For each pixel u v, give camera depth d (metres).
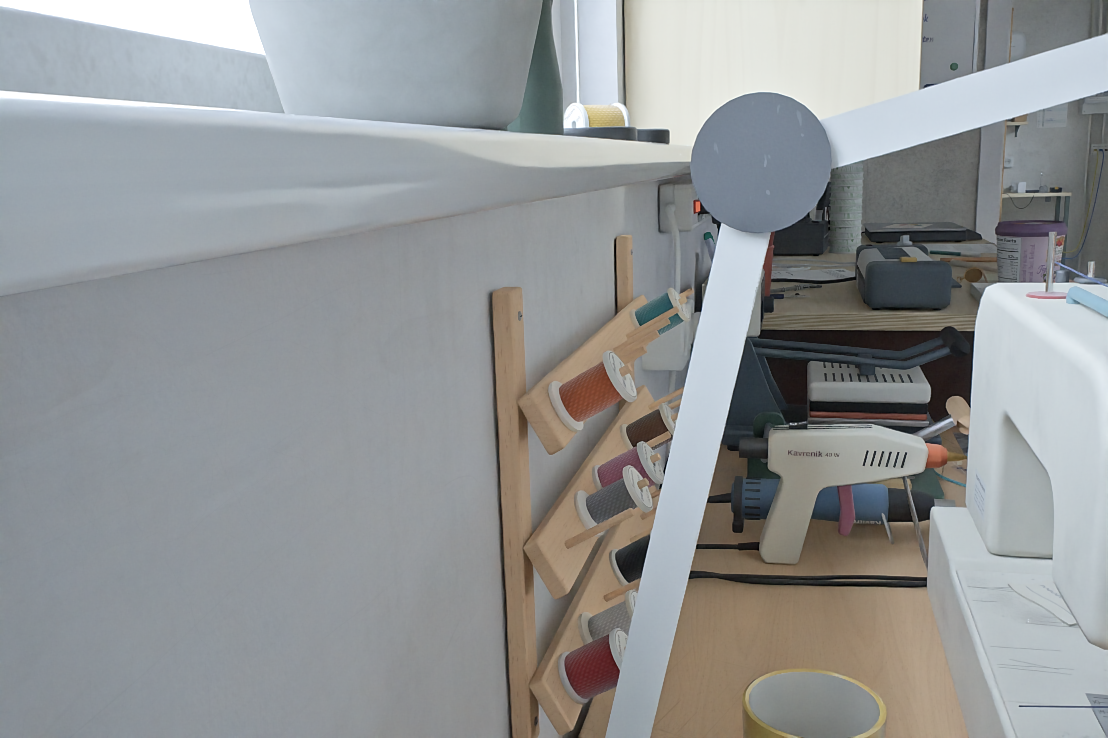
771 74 0.894
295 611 0.336
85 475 0.236
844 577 0.958
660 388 1.216
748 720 0.561
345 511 0.372
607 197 0.862
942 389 1.945
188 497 0.276
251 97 0.396
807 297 1.719
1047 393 0.591
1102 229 5.885
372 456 0.395
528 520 0.573
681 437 0.220
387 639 0.413
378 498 0.401
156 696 0.263
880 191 2.933
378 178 0.208
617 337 0.758
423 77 0.321
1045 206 5.931
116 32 0.318
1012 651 0.640
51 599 0.226
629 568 0.749
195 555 0.279
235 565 0.300
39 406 0.221
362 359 0.384
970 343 1.915
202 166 0.148
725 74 0.903
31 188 0.115
